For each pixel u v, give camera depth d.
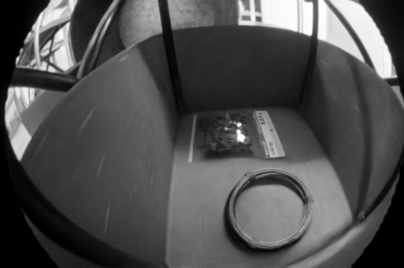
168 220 0.242
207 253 0.192
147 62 0.265
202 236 0.217
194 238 0.215
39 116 0.157
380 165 0.108
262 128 0.388
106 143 0.136
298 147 0.335
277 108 0.461
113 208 0.121
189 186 0.298
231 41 0.348
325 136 0.306
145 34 0.678
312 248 0.152
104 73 0.138
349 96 0.205
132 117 0.199
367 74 0.133
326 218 0.187
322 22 0.885
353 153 0.198
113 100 0.157
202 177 0.311
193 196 0.280
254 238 0.202
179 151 0.371
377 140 0.125
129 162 0.175
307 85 0.340
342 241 0.108
